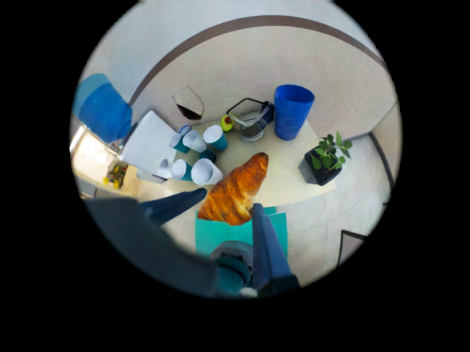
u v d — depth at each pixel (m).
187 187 0.271
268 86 0.296
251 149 0.303
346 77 0.143
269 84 0.288
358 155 0.448
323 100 0.293
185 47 0.162
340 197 0.368
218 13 0.083
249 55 0.204
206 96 0.341
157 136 0.373
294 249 0.256
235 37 0.154
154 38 0.093
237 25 0.120
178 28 0.098
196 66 0.229
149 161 0.299
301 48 0.145
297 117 0.180
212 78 0.275
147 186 1.138
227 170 0.279
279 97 0.236
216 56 0.207
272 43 0.159
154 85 0.253
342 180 0.455
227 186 0.090
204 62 0.220
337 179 0.499
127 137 0.226
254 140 0.307
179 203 0.052
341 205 0.308
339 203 0.337
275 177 0.223
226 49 0.188
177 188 0.275
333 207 0.354
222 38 0.156
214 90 0.319
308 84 0.252
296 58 0.182
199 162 0.233
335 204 0.360
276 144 0.285
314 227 0.332
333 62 0.130
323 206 0.425
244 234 0.156
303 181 0.186
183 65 0.216
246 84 0.297
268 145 0.292
